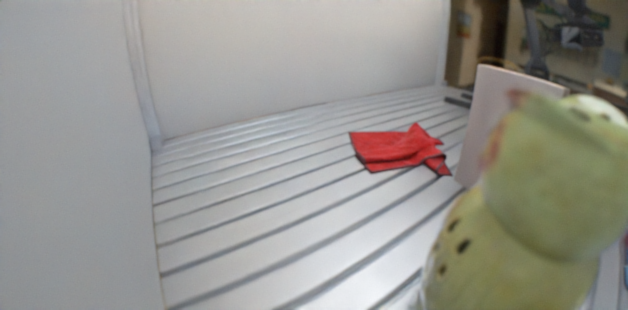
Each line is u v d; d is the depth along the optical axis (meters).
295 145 0.506
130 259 0.156
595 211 0.058
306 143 0.516
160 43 0.475
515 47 2.924
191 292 0.207
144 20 0.433
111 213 0.150
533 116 0.087
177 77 0.528
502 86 0.254
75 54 0.127
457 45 4.762
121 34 0.346
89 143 0.140
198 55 0.535
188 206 0.331
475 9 4.784
